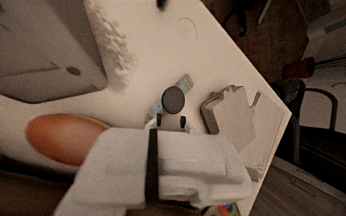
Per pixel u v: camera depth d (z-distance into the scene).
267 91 0.355
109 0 0.181
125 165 0.091
